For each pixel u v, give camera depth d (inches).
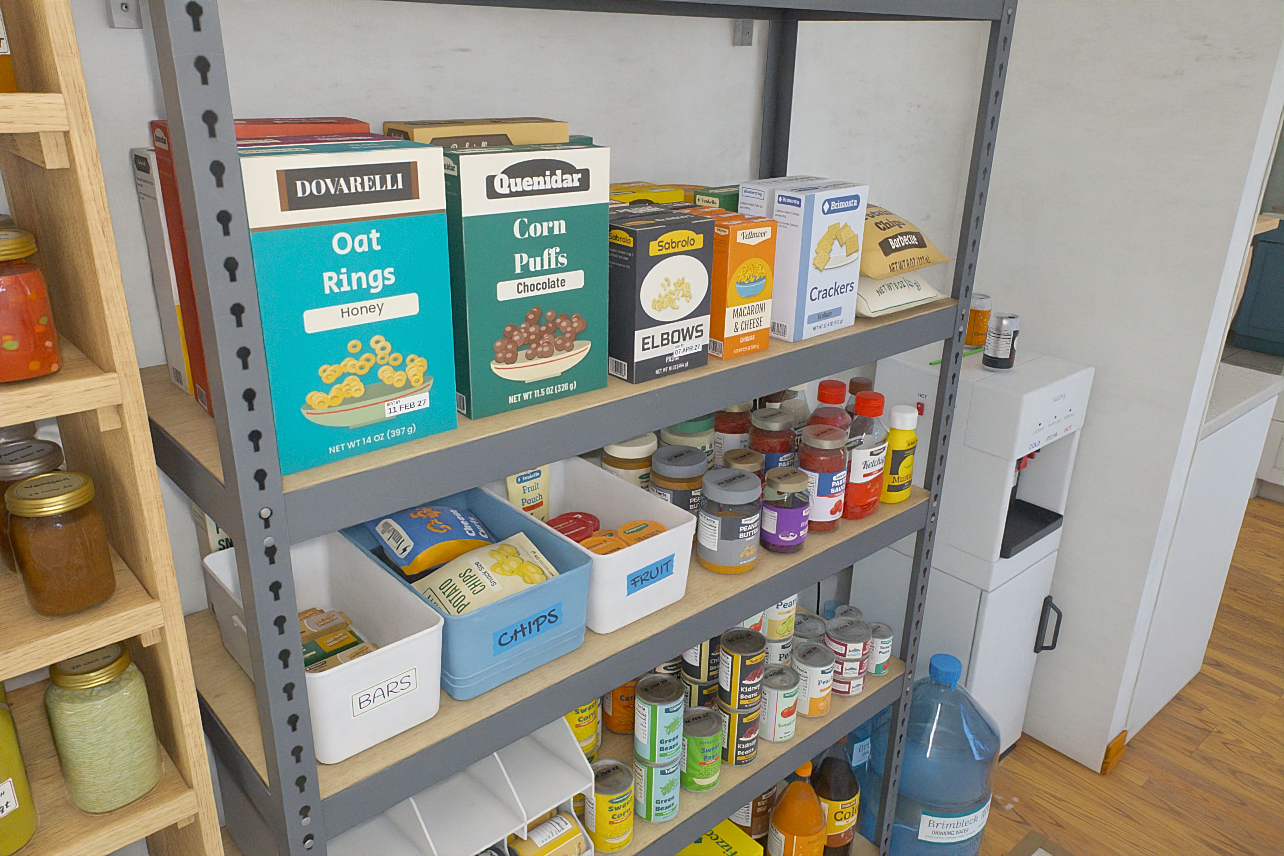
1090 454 90.01
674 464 59.69
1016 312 92.20
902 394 86.29
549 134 44.50
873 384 93.76
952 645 88.58
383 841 49.49
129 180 45.61
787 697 64.90
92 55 43.25
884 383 87.47
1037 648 95.15
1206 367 82.68
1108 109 81.96
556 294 42.85
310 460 36.89
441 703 46.25
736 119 70.95
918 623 72.90
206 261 30.88
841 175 81.05
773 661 70.30
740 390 50.86
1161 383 83.84
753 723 62.96
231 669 48.38
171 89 29.38
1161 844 88.73
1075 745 98.34
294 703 37.91
